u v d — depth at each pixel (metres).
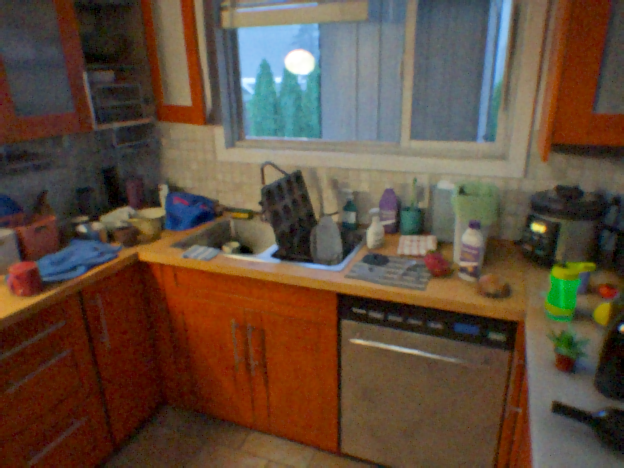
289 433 1.972
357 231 2.085
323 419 1.869
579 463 0.840
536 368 1.109
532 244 1.666
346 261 1.752
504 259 1.748
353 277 1.617
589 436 0.901
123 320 1.936
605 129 1.408
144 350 2.079
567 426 0.927
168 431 2.180
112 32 2.353
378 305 1.601
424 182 2.008
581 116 1.420
